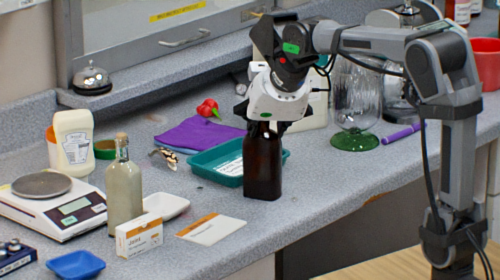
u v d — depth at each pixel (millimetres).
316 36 2147
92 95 2700
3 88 2658
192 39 2922
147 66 2864
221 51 2949
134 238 2264
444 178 2010
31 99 2691
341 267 3314
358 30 2092
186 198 2487
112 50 2811
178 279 2204
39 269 2237
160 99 2954
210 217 2408
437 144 2710
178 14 3202
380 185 2559
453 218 2041
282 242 2377
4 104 2660
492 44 3019
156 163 2637
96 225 2358
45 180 2435
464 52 1983
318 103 2772
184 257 2271
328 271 3349
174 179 2566
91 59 2714
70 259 2238
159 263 2252
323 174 2580
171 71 2833
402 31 2038
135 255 2276
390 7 3503
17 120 2675
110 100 2717
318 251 3353
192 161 2590
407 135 2749
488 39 3021
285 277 3462
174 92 2984
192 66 2870
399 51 2016
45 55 2716
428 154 2667
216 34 3033
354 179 2557
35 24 2677
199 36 2937
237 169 2582
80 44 2741
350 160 2640
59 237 2312
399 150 2684
